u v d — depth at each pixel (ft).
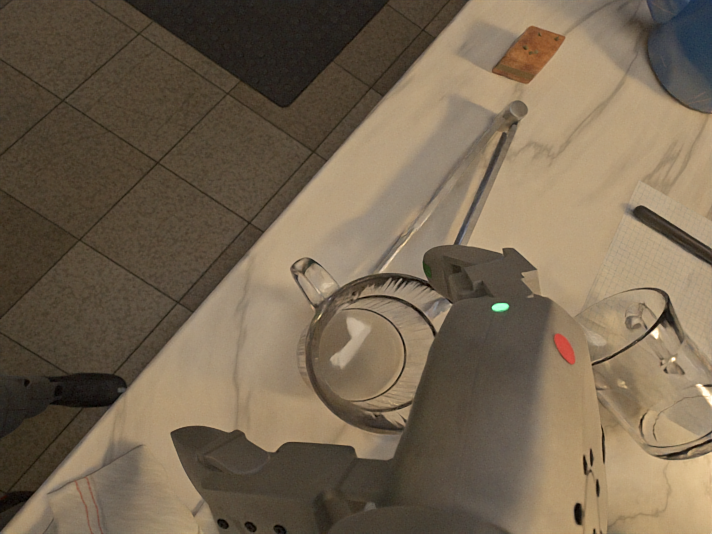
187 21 4.453
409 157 1.332
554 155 1.427
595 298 1.368
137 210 4.100
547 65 1.481
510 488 0.353
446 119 1.377
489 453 0.373
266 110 4.489
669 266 1.437
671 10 1.444
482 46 1.446
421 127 1.356
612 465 1.289
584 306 1.356
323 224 1.249
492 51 1.450
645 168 1.485
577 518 0.366
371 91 4.741
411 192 1.315
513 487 0.354
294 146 4.481
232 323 1.160
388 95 1.355
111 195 4.079
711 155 1.546
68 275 3.902
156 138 4.240
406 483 0.379
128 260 4.014
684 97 1.522
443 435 0.395
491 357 0.436
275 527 0.468
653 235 1.445
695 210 1.494
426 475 0.376
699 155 1.536
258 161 4.387
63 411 3.723
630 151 1.485
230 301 1.168
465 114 1.392
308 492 0.453
